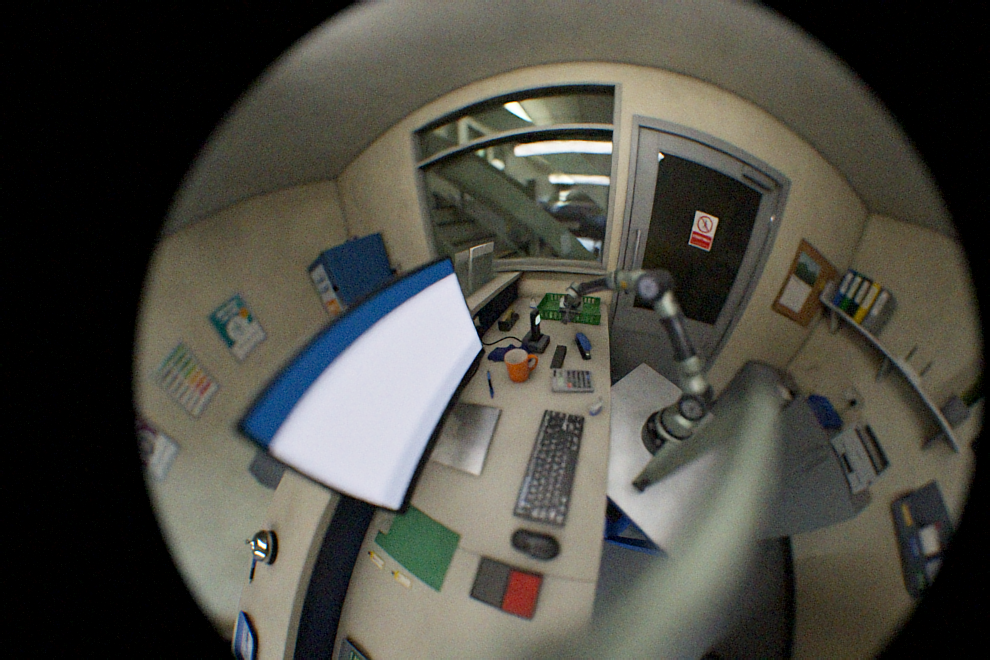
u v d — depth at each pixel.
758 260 0.631
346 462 0.156
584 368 0.709
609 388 0.640
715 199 0.523
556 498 0.376
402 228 0.859
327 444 0.131
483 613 0.183
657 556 0.059
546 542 0.292
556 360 0.720
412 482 0.284
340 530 0.173
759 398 0.102
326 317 0.870
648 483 0.347
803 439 0.568
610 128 0.394
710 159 0.364
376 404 0.226
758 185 0.335
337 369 0.155
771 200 0.350
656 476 0.317
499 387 0.636
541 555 0.274
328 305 0.811
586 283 0.531
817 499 0.323
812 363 0.717
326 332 0.133
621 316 1.201
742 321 0.948
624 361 1.490
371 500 0.182
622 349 1.409
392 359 0.259
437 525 0.312
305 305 0.633
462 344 0.477
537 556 0.273
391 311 0.244
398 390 0.275
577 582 0.251
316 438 0.115
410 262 1.075
